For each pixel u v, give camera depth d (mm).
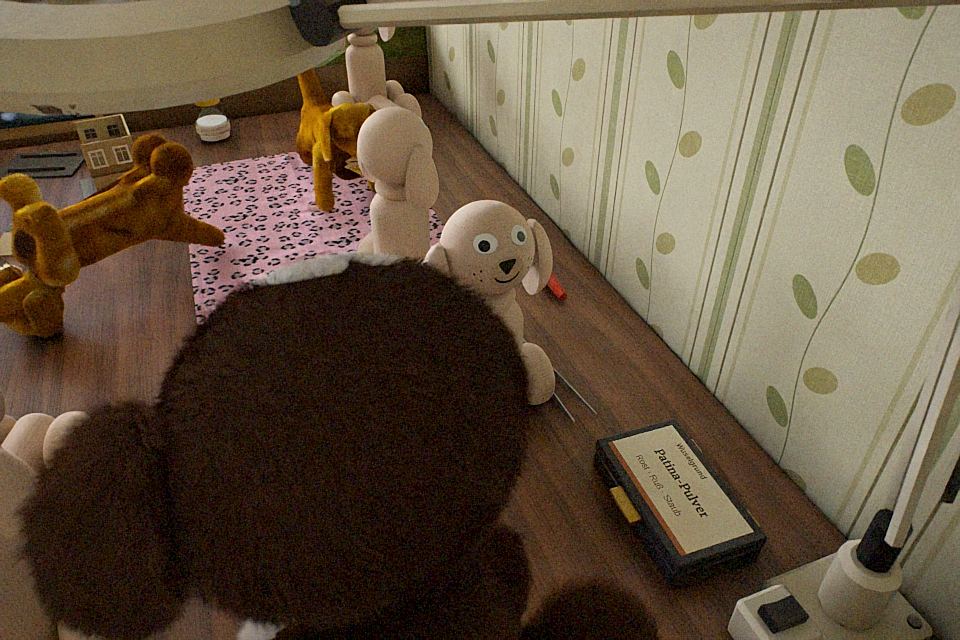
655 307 611
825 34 382
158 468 203
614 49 581
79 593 237
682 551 412
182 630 400
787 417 481
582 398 539
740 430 522
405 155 545
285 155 896
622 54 571
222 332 210
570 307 642
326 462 191
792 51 406
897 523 335
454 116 1015
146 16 286
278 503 193
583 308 641
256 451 191
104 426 203
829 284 419
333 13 293
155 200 627
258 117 1000
